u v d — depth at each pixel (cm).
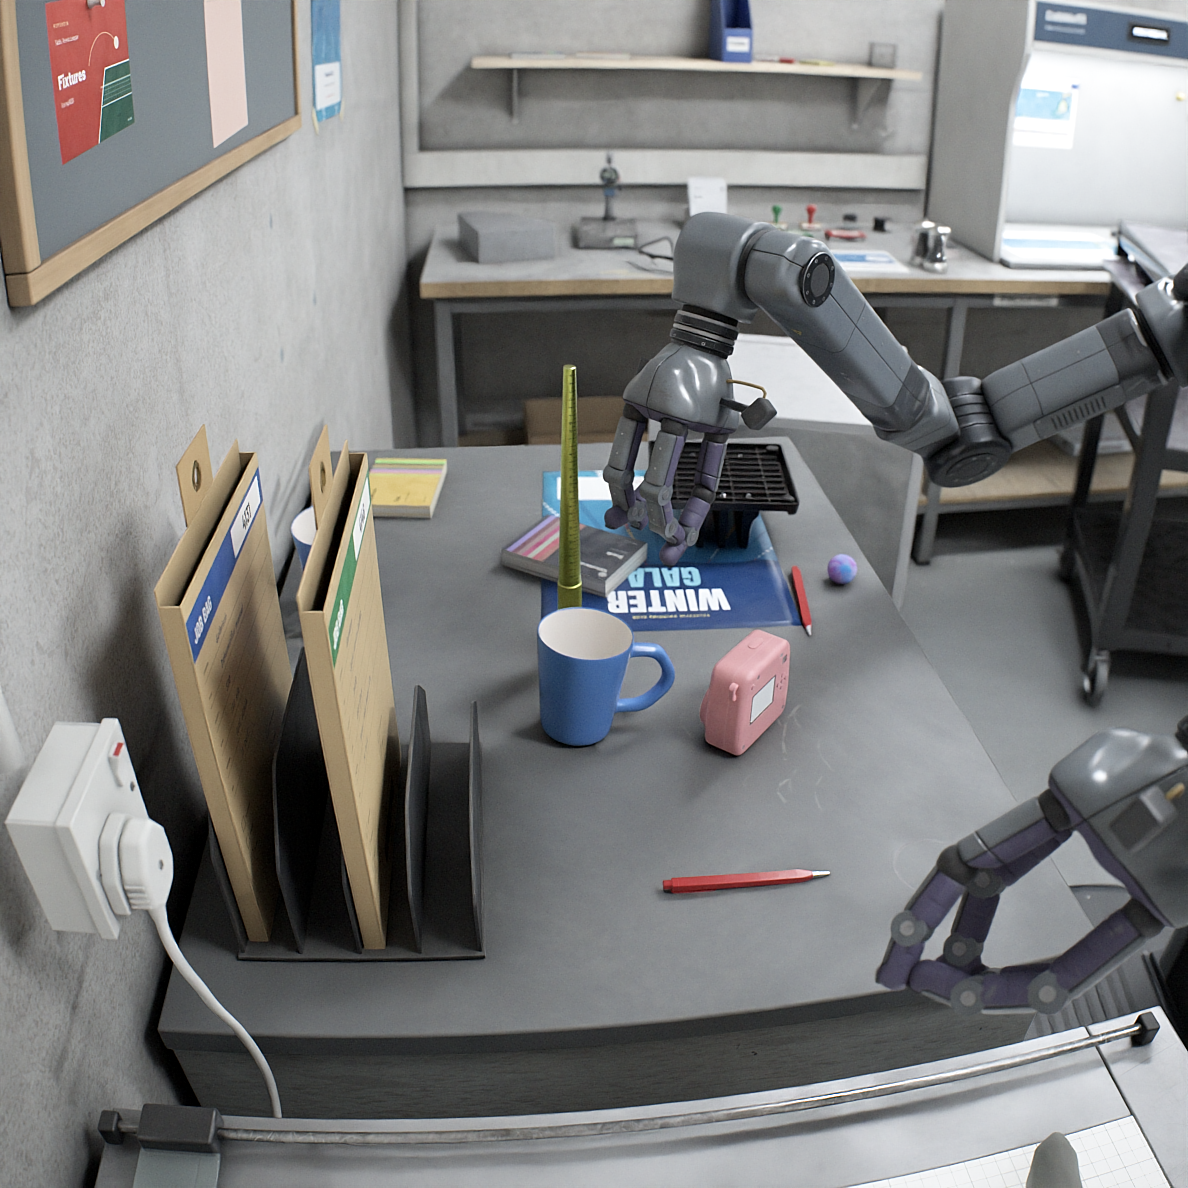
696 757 94.1
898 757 93.8
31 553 56.6
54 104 57.5
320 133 161.4
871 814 86.6
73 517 63.5
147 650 76.3
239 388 110.2
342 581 65.7
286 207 135.9
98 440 68.6
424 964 70.2
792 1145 53.0
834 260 88.1
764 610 118.1
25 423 56.6
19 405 55.8
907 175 317.0
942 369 275.3
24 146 52.5
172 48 80.7
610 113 303.3
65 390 62.9
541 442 286.1
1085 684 229.3
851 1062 73.2
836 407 179.5
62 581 61.0
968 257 283.2
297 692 77.4
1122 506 332.2
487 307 250.5
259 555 79.0
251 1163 49.6
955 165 297.8
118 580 71.2
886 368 100.3
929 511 289.3
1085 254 284.6
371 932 69.7
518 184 307.8
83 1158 49.0
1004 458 116.6
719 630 114.2
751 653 94.1
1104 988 127.6
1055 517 324.8
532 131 302.3
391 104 267.6
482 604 118.0
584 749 94.8
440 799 86.7
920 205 326.6
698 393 90.0
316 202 158.8
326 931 71.7
